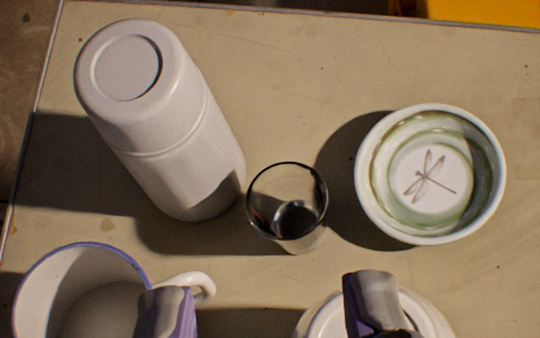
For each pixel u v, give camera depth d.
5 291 0.812
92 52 0.663
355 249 0.781
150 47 0.660
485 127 0.769
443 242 0.749
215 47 0.848
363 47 0.829
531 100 0.795
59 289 0.767
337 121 0.813
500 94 0.800
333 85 0.823
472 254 0.767
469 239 0.771
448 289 0.762
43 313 0.760
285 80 0.830
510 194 0.776
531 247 0.762
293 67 0.832
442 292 0.762
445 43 0.820
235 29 0.850
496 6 1.143
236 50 0.844
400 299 0.625
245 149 0.818
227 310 0.782
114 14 0.871
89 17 0.873
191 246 0.801
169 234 0.806
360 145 0.781
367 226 0.785
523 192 0.775
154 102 0.646
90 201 0.824
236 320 0.778
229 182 0.776
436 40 0.821
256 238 0.795
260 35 0.845
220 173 0.757
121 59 0.660
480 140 0.774
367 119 0.810
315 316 0.628
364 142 0.780
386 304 0.282
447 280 0.764
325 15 0.842
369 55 0.826
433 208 0.773
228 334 0.776
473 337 0.749
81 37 0.869
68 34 0.872
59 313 0.783
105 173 0.829
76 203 0.825
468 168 0.777
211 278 0.791
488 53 0.812
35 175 0.837
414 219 0.771
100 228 0.816
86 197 0.825
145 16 0.866
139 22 0.665
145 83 0.653
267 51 0.840
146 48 0.660
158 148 0.683
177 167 0.714
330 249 0.784
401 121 0.786
